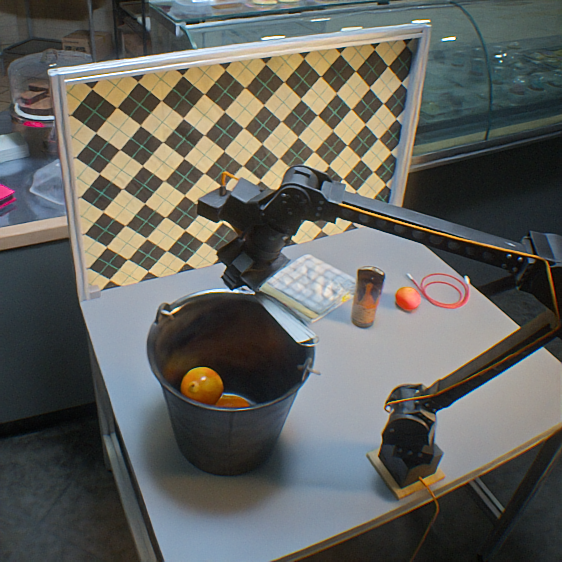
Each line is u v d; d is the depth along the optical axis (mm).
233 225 932
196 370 1155
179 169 1497
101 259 1544
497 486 1688
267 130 1528
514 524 1358
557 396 1140
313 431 1143
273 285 1542
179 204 1543
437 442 1085
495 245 775
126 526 1700
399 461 988
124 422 1194
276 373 1148
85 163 1409
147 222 1537
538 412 1111
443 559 1496
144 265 1595
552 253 737
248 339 1186
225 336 1198
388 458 1024
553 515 1548
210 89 1425
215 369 1224
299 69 1478
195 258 1639
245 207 898
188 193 1537
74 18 5659
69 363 1906
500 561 1451
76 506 1769
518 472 1720
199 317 1174
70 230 1442
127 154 1433
